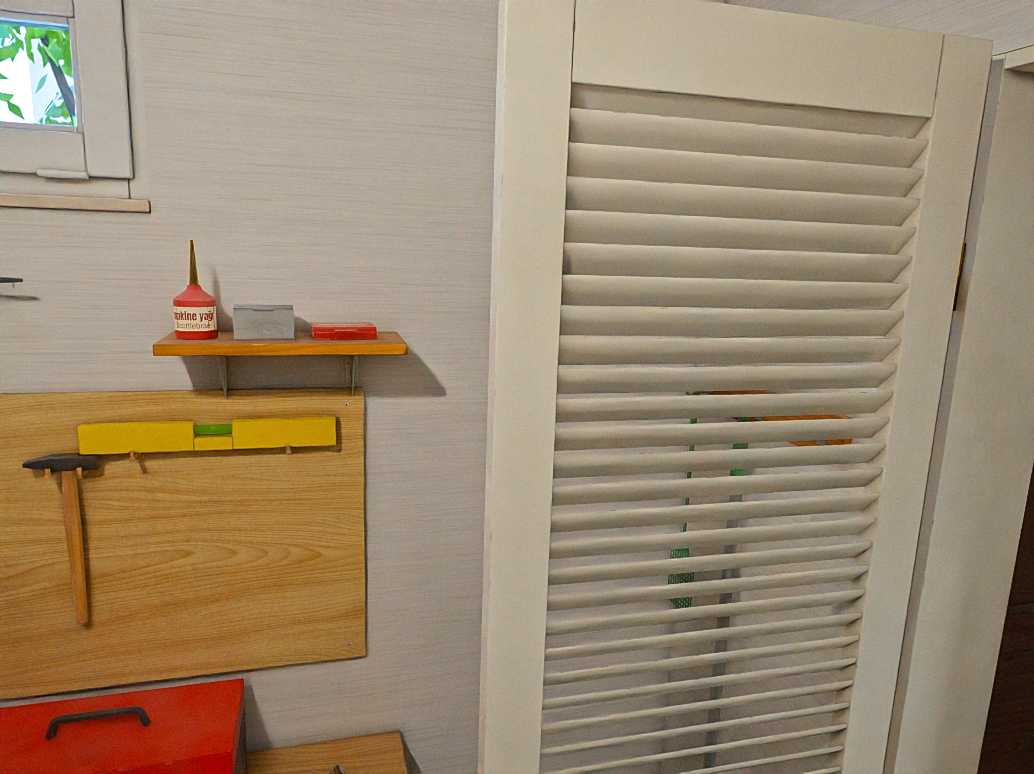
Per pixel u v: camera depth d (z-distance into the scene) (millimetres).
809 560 870
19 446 1143
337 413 1271
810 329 801
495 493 721
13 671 1208
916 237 790
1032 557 1851
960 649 960
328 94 1180
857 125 762
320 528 1303
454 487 1376
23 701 1237
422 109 1225
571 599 773
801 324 789
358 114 1199
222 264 1187
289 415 1249
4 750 1100
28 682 1218
